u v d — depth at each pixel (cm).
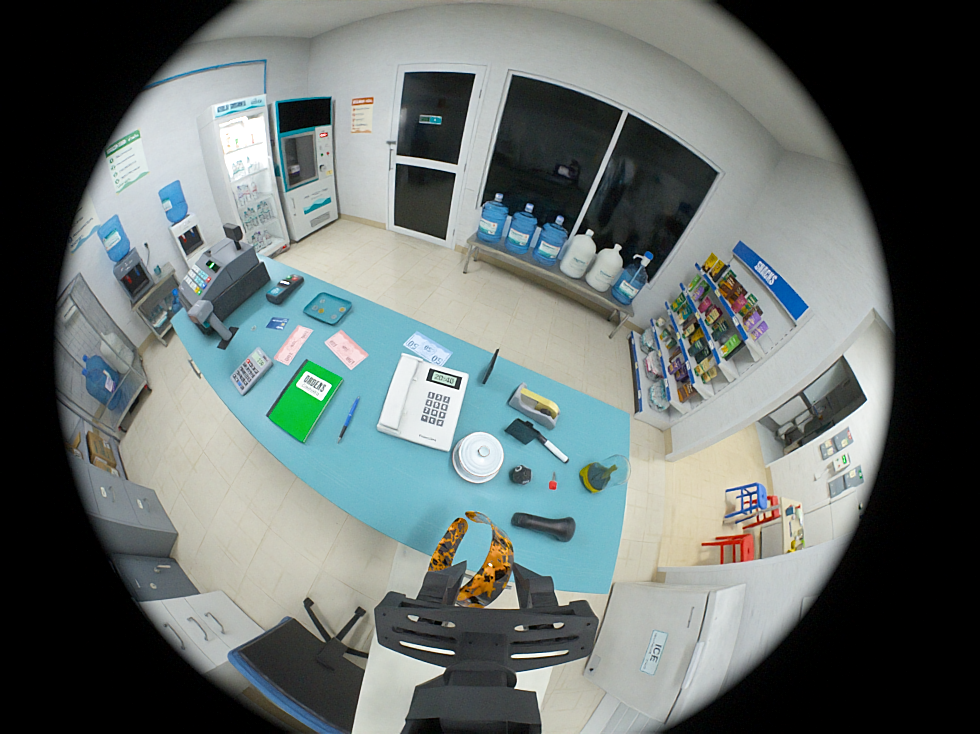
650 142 121.7
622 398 192.1
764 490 98.3
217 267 51.7
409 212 261.9
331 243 252.4
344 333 69.8
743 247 110.4
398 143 196.8
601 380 200.1
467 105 151.4
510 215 231.0
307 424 49.3
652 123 106.6
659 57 56.4
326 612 62.3
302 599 62.4
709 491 140.4
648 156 131.9
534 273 266.0
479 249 269.3
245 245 61.4
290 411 49.8
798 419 164.5
